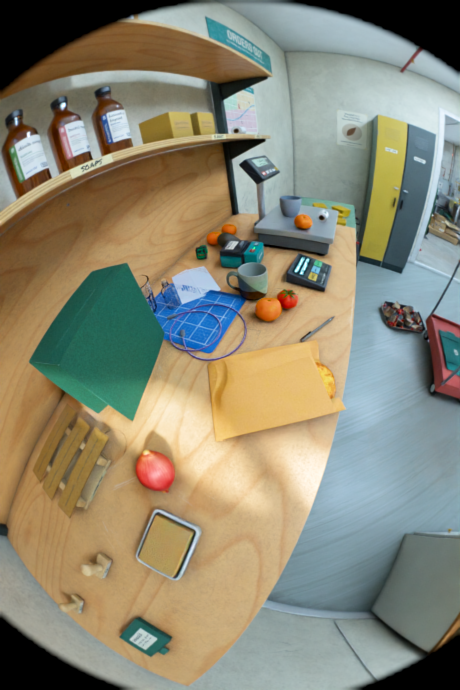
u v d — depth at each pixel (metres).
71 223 0.370
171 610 0.186
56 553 0.225
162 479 0.308
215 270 0.737
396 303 1.676
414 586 0.348
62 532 0.265
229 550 0.272
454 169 2.432
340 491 0.993
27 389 0.373
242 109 0.756
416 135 0.777
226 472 0.361
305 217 0.671
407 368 1.382
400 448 1.063
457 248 2.664
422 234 1.860
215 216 0.950
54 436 0.380
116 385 0.382
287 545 0.269
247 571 0.244
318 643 0.239
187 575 0.241
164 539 0.262
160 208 0.628
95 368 0.326
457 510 0.676
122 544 0.272
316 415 0.383
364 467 1.048
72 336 0.278
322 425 0.393
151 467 0.308
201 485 0.349
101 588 0.194
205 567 0.252
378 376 1.384
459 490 0.757
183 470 0.367
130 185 0.475
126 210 0.509
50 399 0.448
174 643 0.122
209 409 0.439
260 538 0.282
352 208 1.612
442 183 2.914
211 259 0.789
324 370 0.442
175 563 0.235
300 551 0.819
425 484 0.879
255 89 0.723
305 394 0.411
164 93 0.353
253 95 0.749
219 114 0.600
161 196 0.606
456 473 0.838
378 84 0.591
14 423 0.334
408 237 1.693
